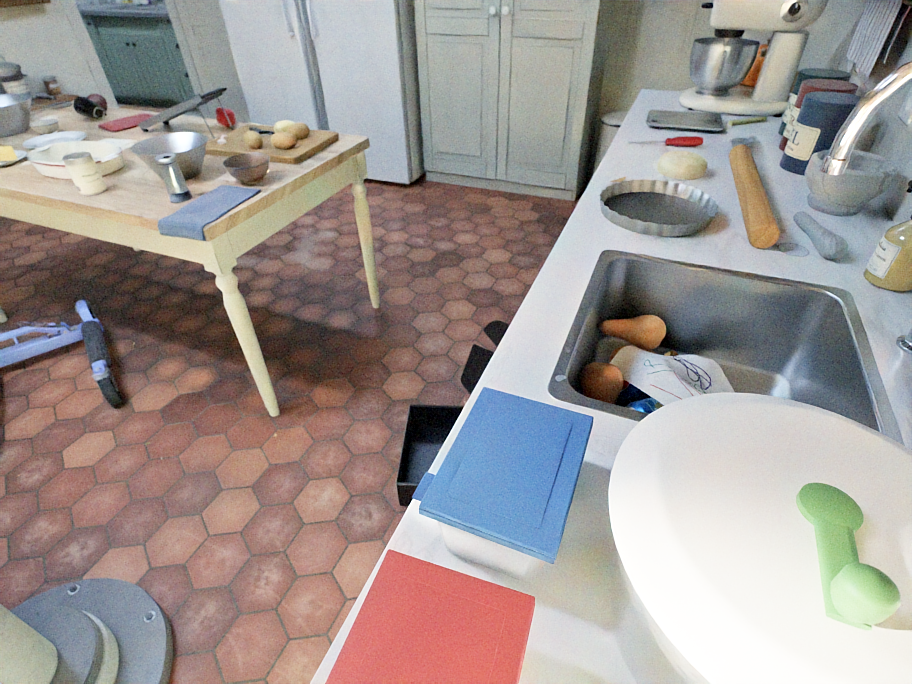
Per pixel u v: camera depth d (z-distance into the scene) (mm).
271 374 2026
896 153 1069
